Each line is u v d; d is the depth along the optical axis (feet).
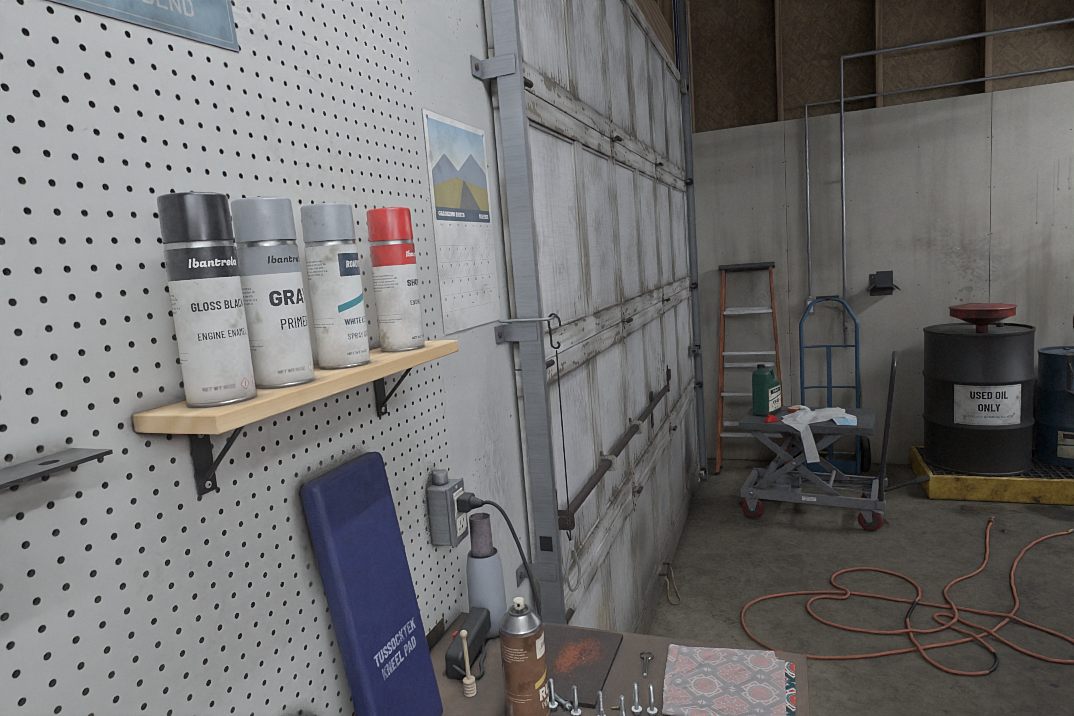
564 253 6.483
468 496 3.889
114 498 2.103
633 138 9.477
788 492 12.673
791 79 15.332
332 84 3.186
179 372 2.340
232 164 2.592
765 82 15.527
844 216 14.866
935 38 14.267
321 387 2.497
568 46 6.677
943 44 14.235
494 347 5.084
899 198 14.610
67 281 1.983
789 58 15.279
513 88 4.910
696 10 15.792
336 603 2.885
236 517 2.564
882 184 14.680
